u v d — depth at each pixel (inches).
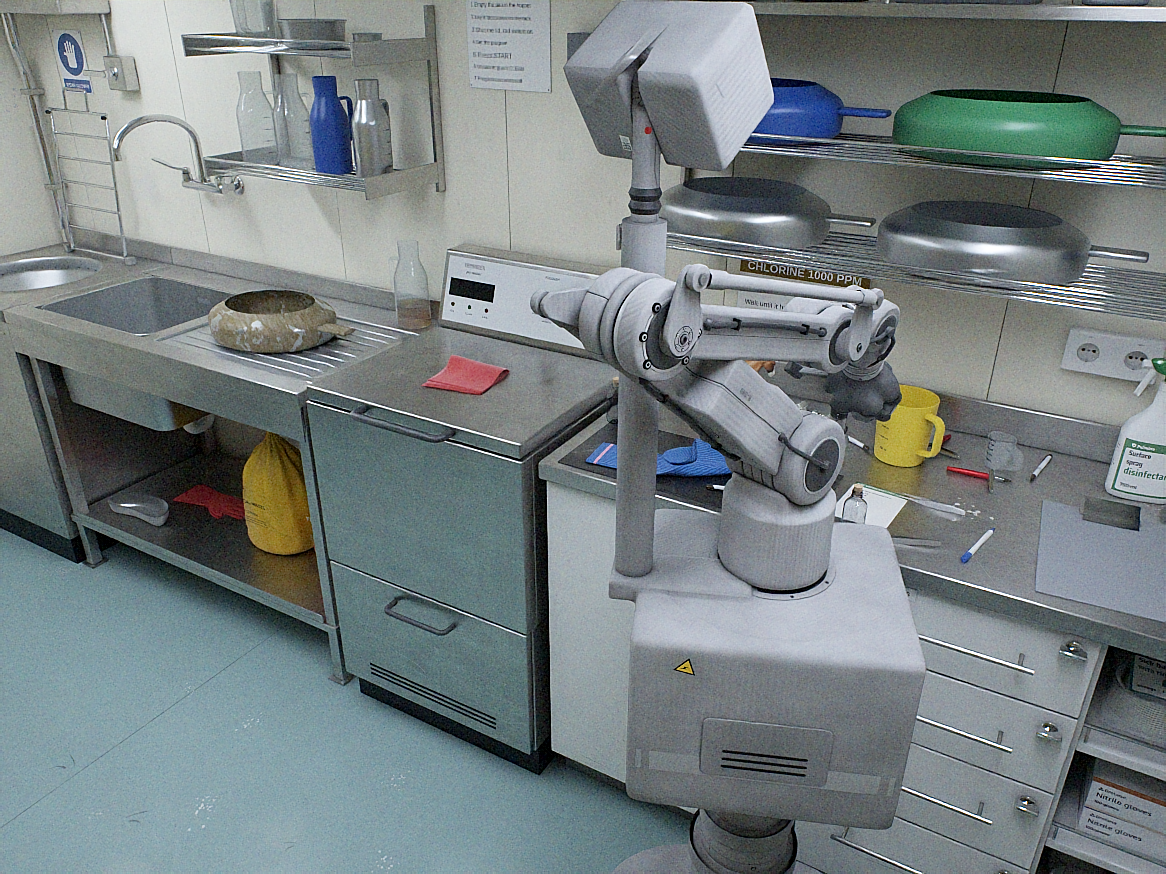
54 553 123.33
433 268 101.02
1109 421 71.98
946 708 62.99
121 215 121.18
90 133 122.20
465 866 79.80
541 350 90.15
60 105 123.13
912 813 67.93
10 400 112.75
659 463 71.46
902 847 69.65
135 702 97.79
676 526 53.67
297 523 107.31
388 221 101.70
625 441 45.06
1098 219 67.07
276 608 101.42
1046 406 73.94
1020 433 75.18
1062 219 68.25
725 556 48.70
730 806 48.09
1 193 126.18
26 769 89.34
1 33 121.67
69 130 124.22
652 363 35.06
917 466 72.01
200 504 119.62
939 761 64.95
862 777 45.86
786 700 44.45
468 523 77.89
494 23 85.59
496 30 85.77
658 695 45.48
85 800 85.99
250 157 100.55
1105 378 70.94
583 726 82.92
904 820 68.67
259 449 106.09
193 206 117.34
